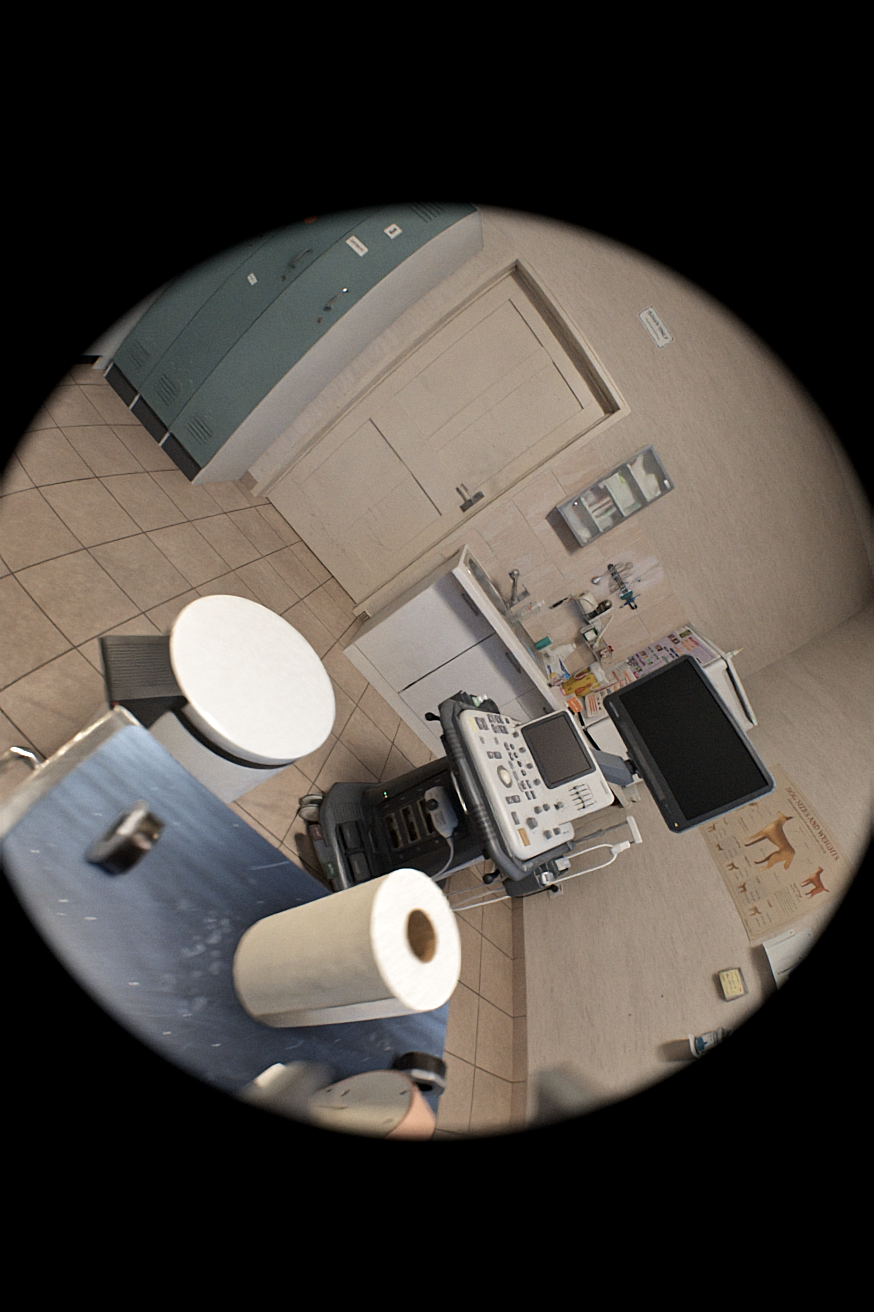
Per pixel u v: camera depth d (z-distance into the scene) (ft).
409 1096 0.981
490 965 6.220
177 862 1.280
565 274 5.555
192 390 5.662
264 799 4.604
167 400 5.760
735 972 4.455
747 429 6.176
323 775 5.569
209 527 6.263
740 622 7.726
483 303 6.204
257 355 5.356
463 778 3.472
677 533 7.174
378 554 8.532
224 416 5.804
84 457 4.729
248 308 5.052
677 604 7.741
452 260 5.340
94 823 1.130
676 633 7.831
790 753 6.298
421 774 4.708
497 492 7.632
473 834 4.198
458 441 7.351
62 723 3.215
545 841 3.759
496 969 6.281
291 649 2.707
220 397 5.678
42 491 3.979
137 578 4.650
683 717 4.404
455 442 7.365
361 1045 1.410
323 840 4.497
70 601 3.789
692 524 7.059
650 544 7.339
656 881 6.284
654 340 5.815
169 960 1.091
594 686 7.994
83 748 1.369
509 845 3.419
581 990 5.655
